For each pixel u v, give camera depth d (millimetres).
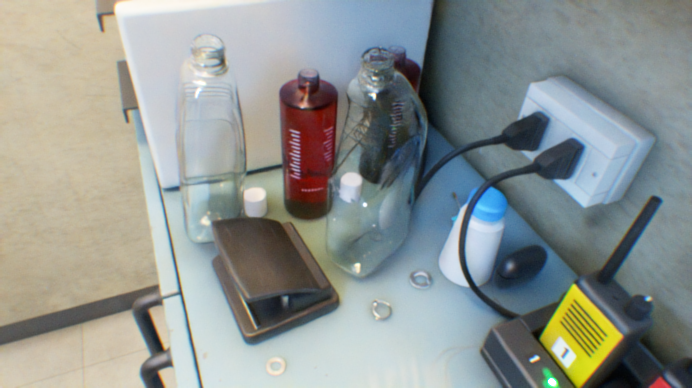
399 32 591
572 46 493
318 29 544
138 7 458
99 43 892
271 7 506
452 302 506
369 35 577
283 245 486
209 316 476
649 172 444
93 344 1298
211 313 479
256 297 415
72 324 1334
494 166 662
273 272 442
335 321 481
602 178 440
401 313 492
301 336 466
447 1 674
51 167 1011
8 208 1030
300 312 468
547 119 475
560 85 491
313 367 442
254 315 459
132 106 636
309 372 438
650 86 423
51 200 1061
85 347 1290
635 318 337
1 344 1274
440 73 733
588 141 441
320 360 448
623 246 337
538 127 477
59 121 955
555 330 400
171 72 508
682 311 442
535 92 490
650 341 483
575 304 372
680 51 391
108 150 1041
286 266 457
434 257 553
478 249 488
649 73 421
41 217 1078
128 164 1083
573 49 493
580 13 474
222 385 423
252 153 621
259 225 494
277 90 575
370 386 431
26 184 1012
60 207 1082
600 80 471
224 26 499
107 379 1226
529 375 394
